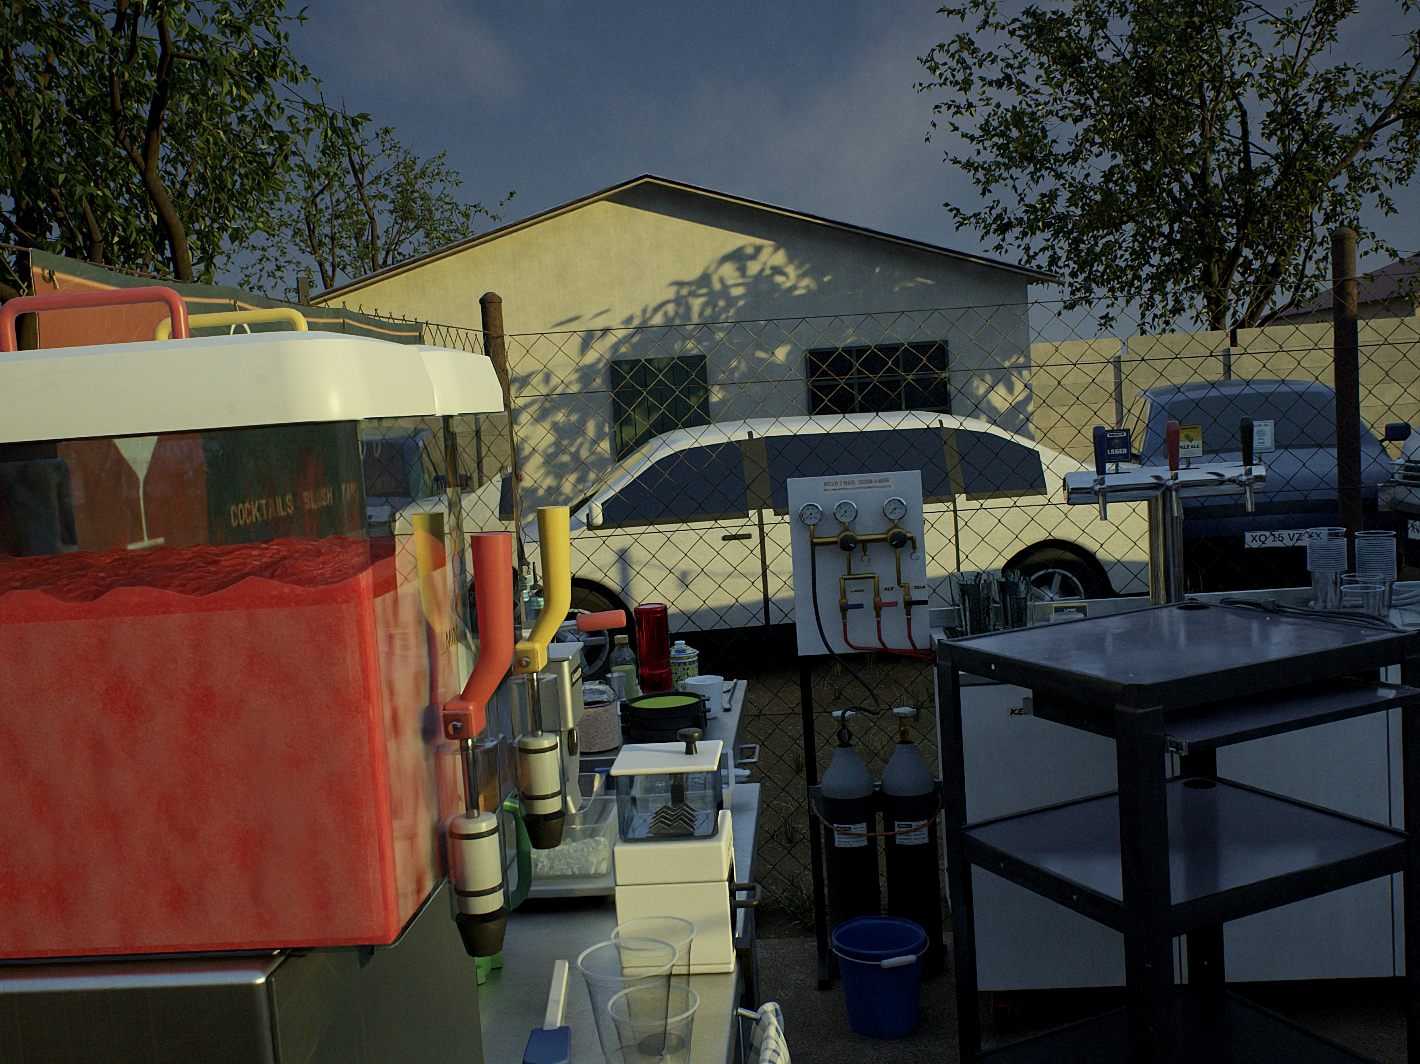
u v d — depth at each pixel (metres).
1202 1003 2.966
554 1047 1.498
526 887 1.782
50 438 0.747
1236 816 2.722
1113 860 2.525
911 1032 3.347
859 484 3.668
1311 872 2.394
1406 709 2.468
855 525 3.680
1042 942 3.218
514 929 1.877
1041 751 3.176
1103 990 3.503
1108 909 2.325
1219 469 3.513
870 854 3.637
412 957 1.010
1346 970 3.172
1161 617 2.825
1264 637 2.546
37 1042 0.771
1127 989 2.300
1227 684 2.290
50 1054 0.771
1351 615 2.635
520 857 1.780
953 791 2.713
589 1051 1.503
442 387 0.950
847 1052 3.268
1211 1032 2.834
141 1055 0.767
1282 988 3.445
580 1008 1.613
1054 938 3.215
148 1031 0.766
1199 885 2.374
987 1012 3.426
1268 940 3.179
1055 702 2.480
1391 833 2.564
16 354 0.766
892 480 3.661
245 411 0.738
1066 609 3.662
